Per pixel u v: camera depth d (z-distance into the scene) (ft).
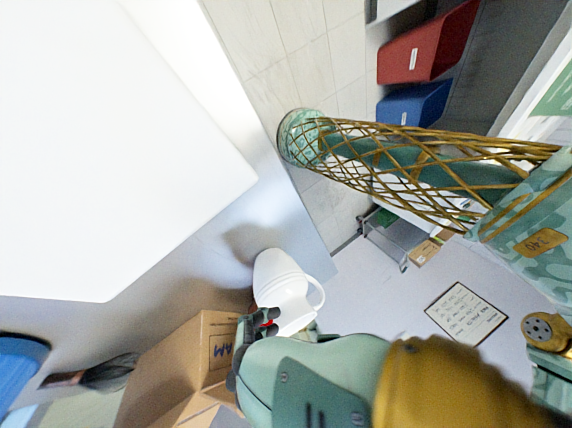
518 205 0.750
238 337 0.305
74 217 0.340
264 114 2.767
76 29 0.214
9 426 2.117
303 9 2.149
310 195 4.658
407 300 5.370
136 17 0.286
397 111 3.390
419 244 4.900
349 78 3.085
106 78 0.253
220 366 0.858
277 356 0.213
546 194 0.675
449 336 4.376
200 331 0.905
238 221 0.719
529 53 2.270
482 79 2.843
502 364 3.668
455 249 5.706
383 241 7.164
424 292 5.302
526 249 0.716
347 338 0.200
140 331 0.846
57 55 0.218
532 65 1.568
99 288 0.470
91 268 0.424
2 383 0.465
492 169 1.075
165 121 0.323
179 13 0.307
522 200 0.742
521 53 2.328
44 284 0.388
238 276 0.978
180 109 0.323
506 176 1.014
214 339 0.941
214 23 1.851
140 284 0.661
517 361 3.599
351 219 6.864
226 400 0.630
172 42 0.325
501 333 3.984
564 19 1.297
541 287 0.720
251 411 0.194
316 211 5.272
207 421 1.173
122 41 0.239
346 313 5.928
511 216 0.769
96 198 0.341
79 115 0.261
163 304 0.805
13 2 0.182
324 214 5.608
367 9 2.503
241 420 5.076
